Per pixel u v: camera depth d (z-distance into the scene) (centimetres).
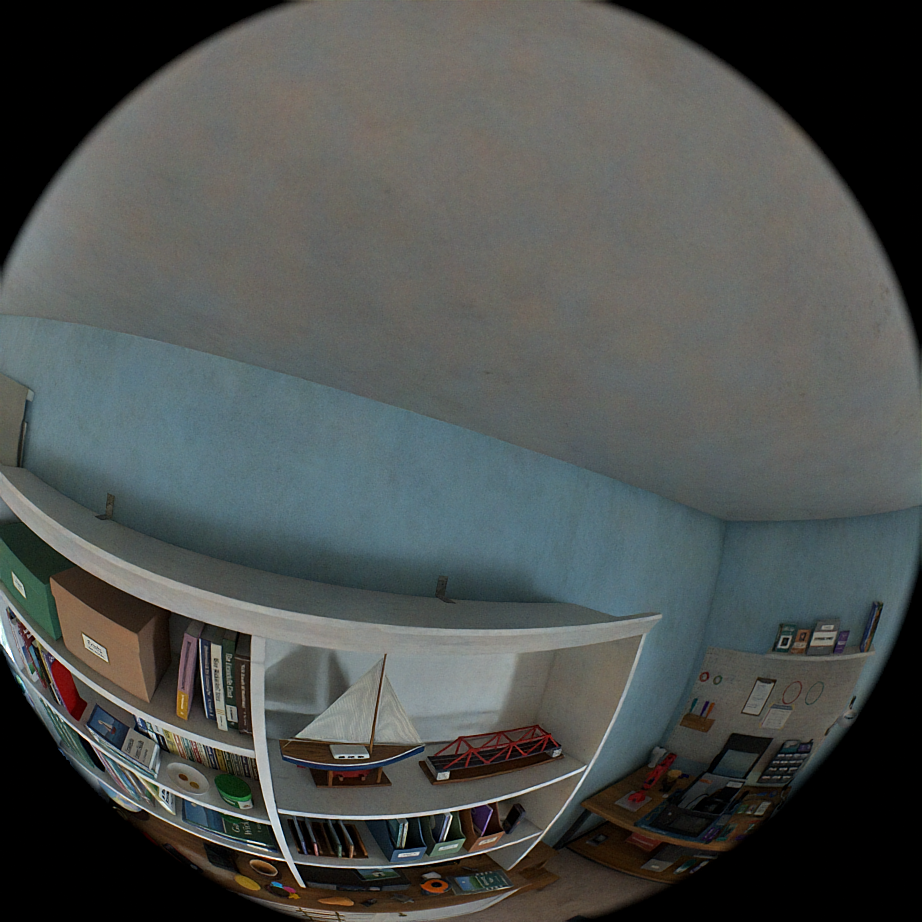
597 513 103.8
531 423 71.3
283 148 15.5
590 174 15.7
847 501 54.9
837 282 8.8
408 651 43.9
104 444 48.1
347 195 21.4
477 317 37.6
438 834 47.0
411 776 55.5
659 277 23.2
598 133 12.0
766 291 17.5
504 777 58.1
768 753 47.0
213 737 30.3
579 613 80.3
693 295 23.3
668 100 6.3
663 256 20.6
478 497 85.9
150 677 31.8
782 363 24.8
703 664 134.2
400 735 57.4
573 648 85.4
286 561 66.0
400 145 16.2
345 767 46.1
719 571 151.1
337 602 56.1
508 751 62.7
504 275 29.4
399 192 21.0
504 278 29.8
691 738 111.2
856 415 20.7
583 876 47.4
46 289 19.5
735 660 115.4
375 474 75.6
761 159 5.6
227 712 35.9
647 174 13.7
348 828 48.7
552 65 7.3
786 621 95.2
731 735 85.9
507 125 13.4
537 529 93.0
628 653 69.2
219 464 61.4
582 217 20.0
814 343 18.1
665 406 47.3
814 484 55.3
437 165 17.9
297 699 60.3
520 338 40.1
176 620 51.1
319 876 25.7
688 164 10.9
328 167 18.2
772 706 71.8
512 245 25.2
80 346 42.8
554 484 96.6
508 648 50.5
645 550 115.1
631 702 113.3
